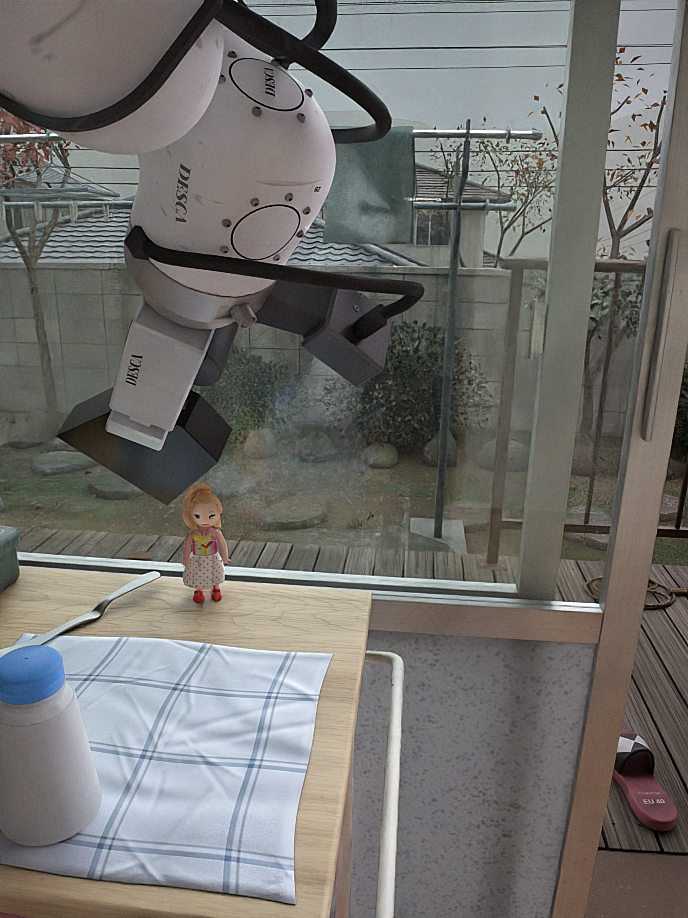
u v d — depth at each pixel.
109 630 0.618
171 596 0.681
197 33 0.190
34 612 0.645
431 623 0.766
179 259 0.288
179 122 0.218
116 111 0.196
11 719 0.373
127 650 0.587
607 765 0.798
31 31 0.173
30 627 0.619
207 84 0.215
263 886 0.369
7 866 0.376
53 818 0.387
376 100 0.243
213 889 0.366
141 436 0.407
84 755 0.402
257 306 0.344
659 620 1.988
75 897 0.359
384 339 0.373
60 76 0.187
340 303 0.357
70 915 0.358
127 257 0.325
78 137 0.213
